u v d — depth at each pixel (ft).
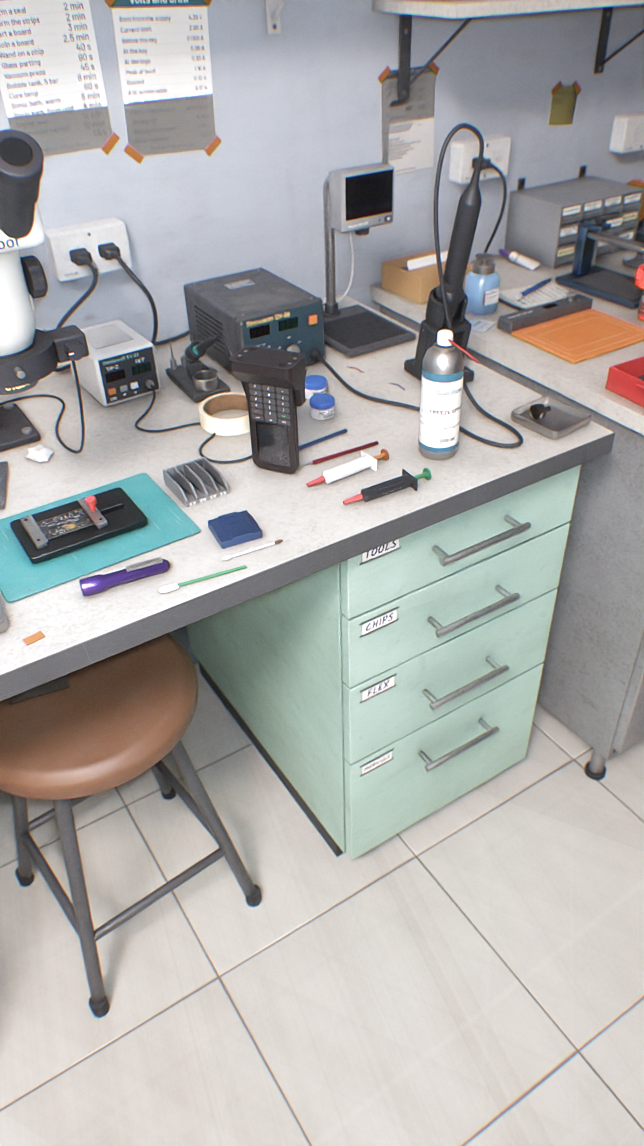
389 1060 4.065
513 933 4.568
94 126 4.019
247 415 3.790
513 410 3.861
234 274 4.545
